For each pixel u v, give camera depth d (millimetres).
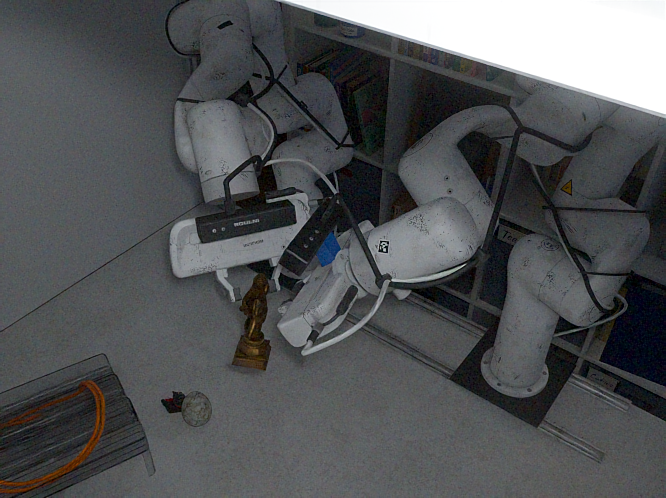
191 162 980
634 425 1226
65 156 1342
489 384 1259
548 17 120
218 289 1490
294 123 1305
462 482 1136
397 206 2078
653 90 115
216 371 1313
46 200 1348
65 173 1359
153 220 1620
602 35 116
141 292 1480
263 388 1283
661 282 1636
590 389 1265
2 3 1119
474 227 729
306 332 752
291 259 750
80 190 1407
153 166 1547
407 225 720
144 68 1412
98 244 1508
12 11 1138
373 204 2144
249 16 1112
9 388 1278
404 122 1975
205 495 1114
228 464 1158
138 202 1555
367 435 1205
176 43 1110
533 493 1122
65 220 1407
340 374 1310
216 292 1482
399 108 1914
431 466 1159
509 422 1229
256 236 906
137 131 1466
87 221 1456
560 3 118
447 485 1131
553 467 1159
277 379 1300
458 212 712
